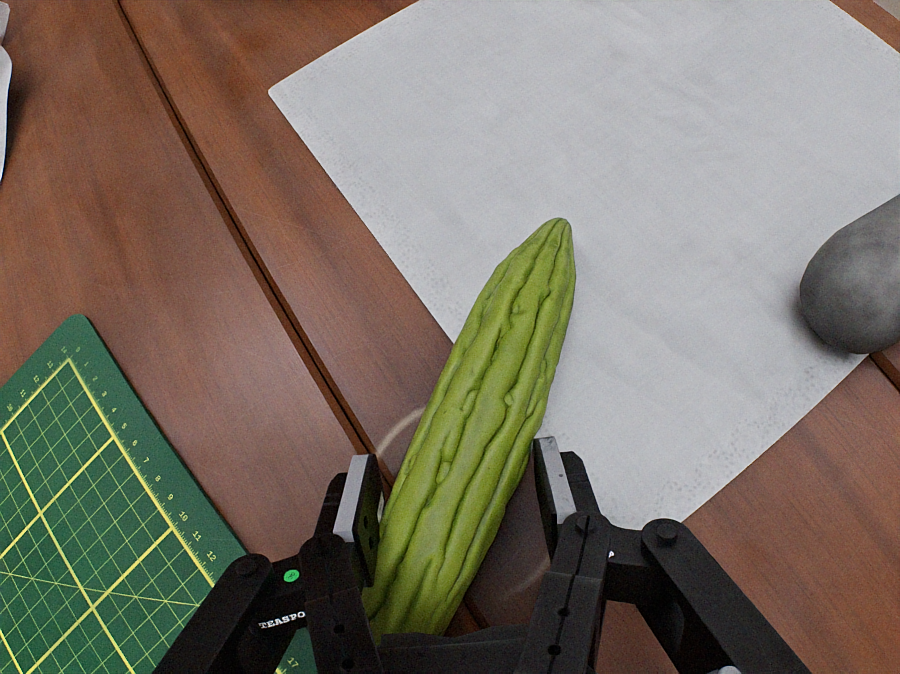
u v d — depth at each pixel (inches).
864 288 6.18
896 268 6.05
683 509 7.14
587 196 8.99
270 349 8.83
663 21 10.20
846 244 6.54
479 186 9.33
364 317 8.80
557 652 3.81
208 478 8.21
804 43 9.62
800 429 7.28
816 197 8.44
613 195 8.94
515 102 9.88
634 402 7.73
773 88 9.31
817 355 7.57
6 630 7.56
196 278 9.52
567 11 10.59
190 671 3.99
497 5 10.90
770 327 7.82
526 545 7.29
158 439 8.39
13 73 13.01
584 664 3.60
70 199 10.76
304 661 6.97
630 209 8.81
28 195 11.06
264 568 5.04
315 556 5.15
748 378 7.61
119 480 8.23
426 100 10.18
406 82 10.42
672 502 7.19
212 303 9.29
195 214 10.04
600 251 8.62
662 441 7.49
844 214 8.27
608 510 7.26
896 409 7.14
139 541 7.84
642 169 9.04
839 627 6.29
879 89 9.04
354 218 9.48
